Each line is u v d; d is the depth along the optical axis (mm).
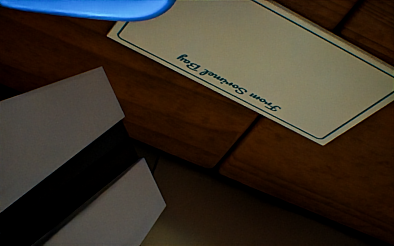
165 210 486
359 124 417
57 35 426
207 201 495
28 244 74
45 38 431
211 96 433
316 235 506
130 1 220
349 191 473
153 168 496
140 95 451
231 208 498
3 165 71
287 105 417
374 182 458
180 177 496
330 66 382
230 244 489
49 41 432
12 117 73
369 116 409
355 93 393
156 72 429
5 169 71
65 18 412
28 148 74
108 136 84
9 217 73
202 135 467
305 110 416
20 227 74
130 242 82
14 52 450
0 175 71
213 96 432
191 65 411
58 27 419
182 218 487
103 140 83
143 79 437
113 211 81
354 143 432
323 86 396
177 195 491
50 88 78
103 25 408
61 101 79
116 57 427
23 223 74
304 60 383
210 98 435
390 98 389
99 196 80
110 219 80
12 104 74
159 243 477
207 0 368
